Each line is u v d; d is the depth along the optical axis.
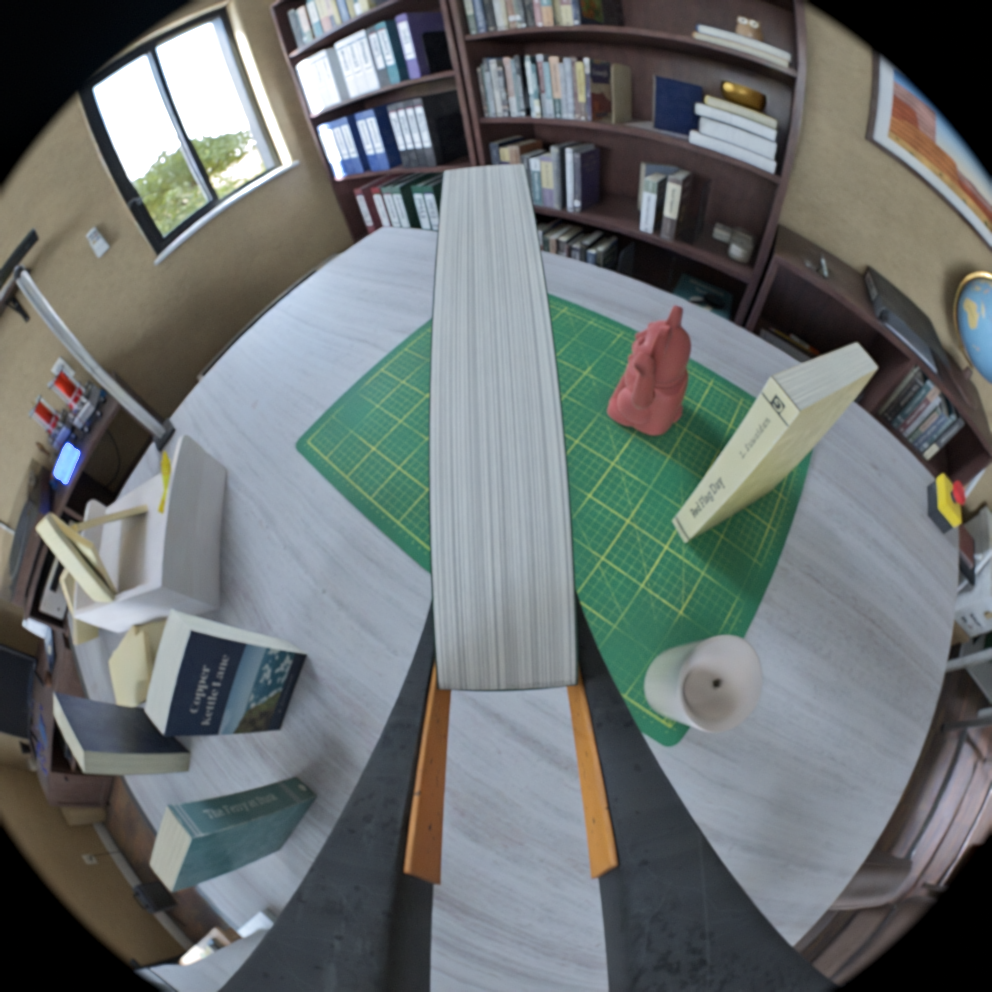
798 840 0.198
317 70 0.535
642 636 0.342
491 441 0.073
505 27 0.335
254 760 0.315
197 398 0.592
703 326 0.509
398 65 0.523
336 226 1.415
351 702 0.344
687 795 0.266
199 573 0.379
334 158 1.008
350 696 0.347
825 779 0.228
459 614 0.069
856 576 0.323
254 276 1.237
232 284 1.167
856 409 0.420
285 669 0.333
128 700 0.317
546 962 0.178
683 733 0.295
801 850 0.189
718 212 0.775
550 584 0.069
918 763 0.529
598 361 0.488
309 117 0.784
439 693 0.070
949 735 0.487
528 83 0.527
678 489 0.400
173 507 0.354
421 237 0.716
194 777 0.298
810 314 0.826
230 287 1.167
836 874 0.138
